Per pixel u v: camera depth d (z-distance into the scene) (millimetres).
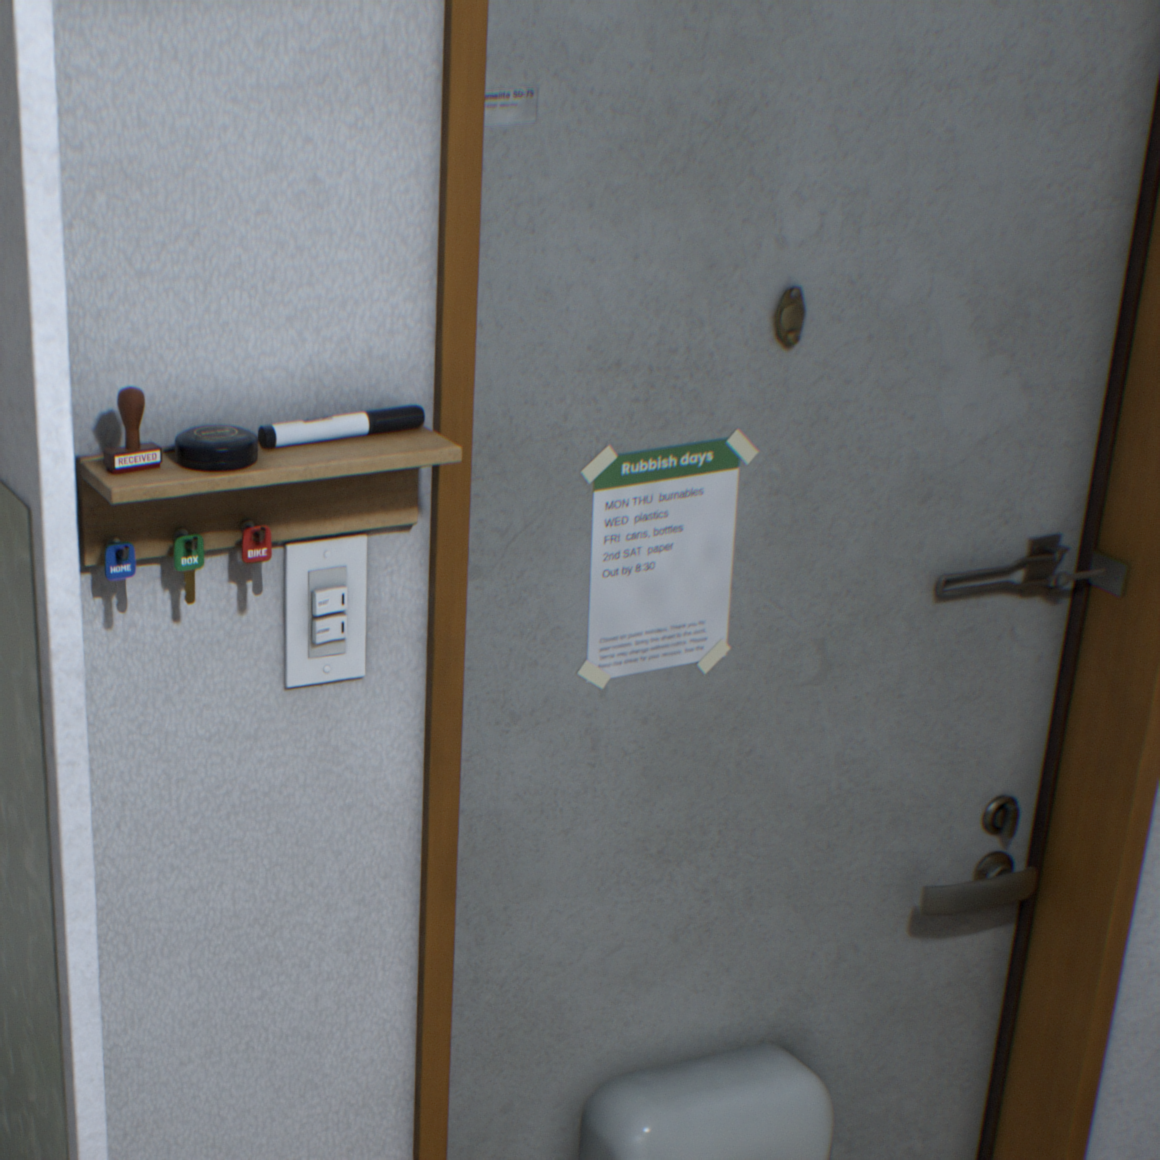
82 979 1322
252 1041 2046
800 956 2399
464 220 1755
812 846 2337
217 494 1785
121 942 1950
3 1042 1506
